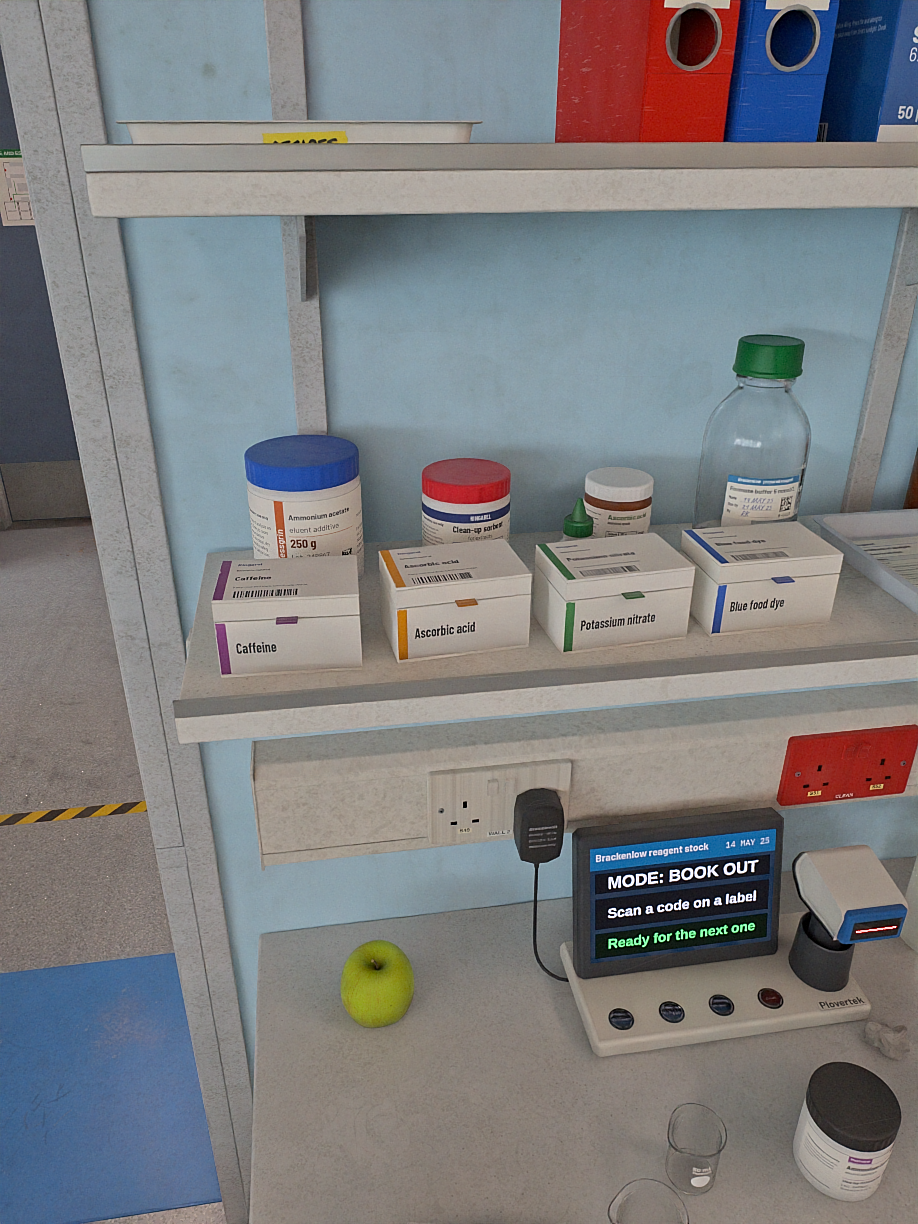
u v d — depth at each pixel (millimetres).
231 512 810
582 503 702
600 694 617
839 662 637
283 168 446
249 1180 1219
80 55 635
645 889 930
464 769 906
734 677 628
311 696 583
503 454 825
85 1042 1942
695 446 850
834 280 800
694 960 959
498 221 735
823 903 888
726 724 947
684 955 955
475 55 680
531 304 769
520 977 981
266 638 609
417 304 754
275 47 649
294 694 580
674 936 947
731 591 654
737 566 645
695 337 803
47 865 2422
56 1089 1846
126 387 739
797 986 938
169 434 771
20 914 2269
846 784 986
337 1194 779
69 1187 1673
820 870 883
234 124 453
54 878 2380
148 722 881
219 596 598
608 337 791
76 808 2628
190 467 786
